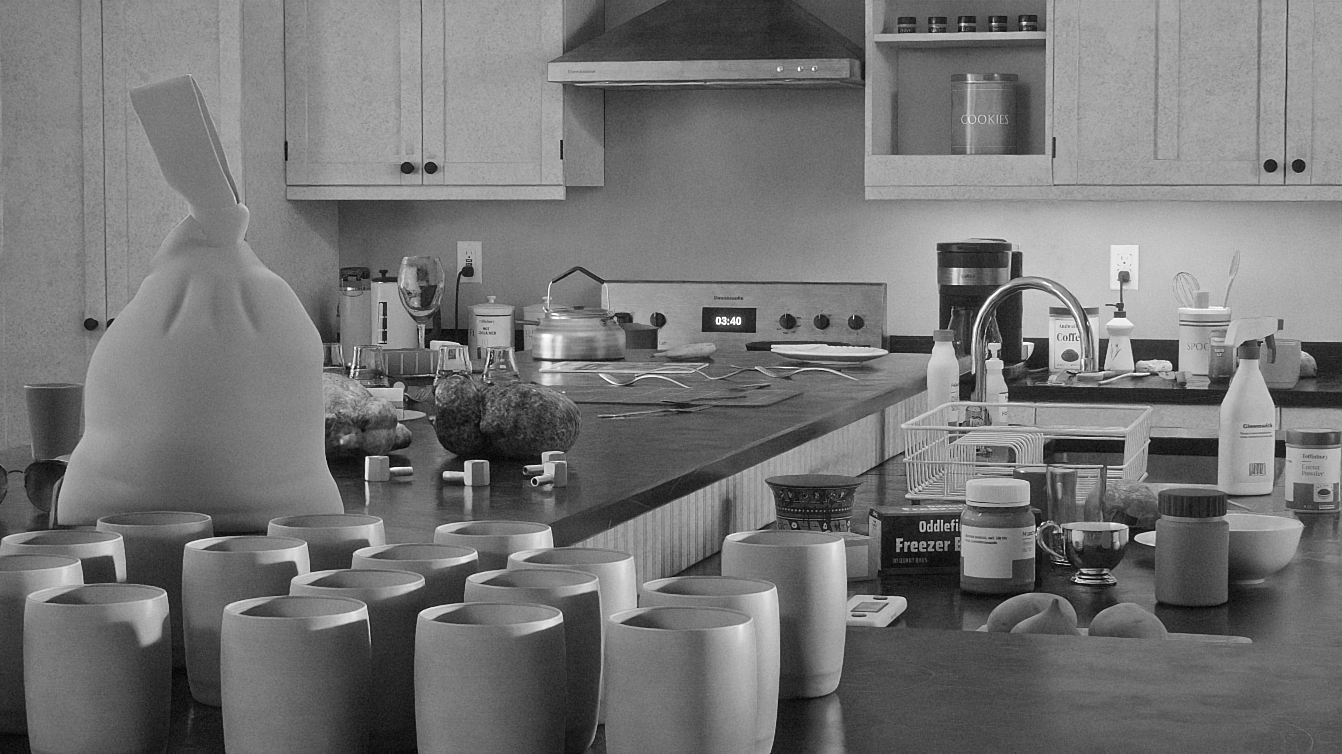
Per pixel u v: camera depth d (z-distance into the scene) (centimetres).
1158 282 655.4
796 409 388.5
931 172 633.4
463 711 138.2
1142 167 619.8
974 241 609.0
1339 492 370.3
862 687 173.8
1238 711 165.7
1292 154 610.3
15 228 672.6
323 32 674.2
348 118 674.0
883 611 272.0
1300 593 296.4
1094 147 623.6
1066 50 622.6
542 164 659.7
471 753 138.4
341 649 141.4
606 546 282.6
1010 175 628.3
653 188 688.9
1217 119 615.4
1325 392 584.4
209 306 249.4
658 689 136.6
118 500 250.2
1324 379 621.2
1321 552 329.4
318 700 140.7
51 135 668.0
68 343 670.9
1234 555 299.7
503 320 659.4
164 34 657.6
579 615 151.7
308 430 252.3
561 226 696.4
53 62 666.4
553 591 150.8
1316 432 367.5
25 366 674.7
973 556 294.8
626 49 641.4
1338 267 643.4
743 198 682.5
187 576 167.2
